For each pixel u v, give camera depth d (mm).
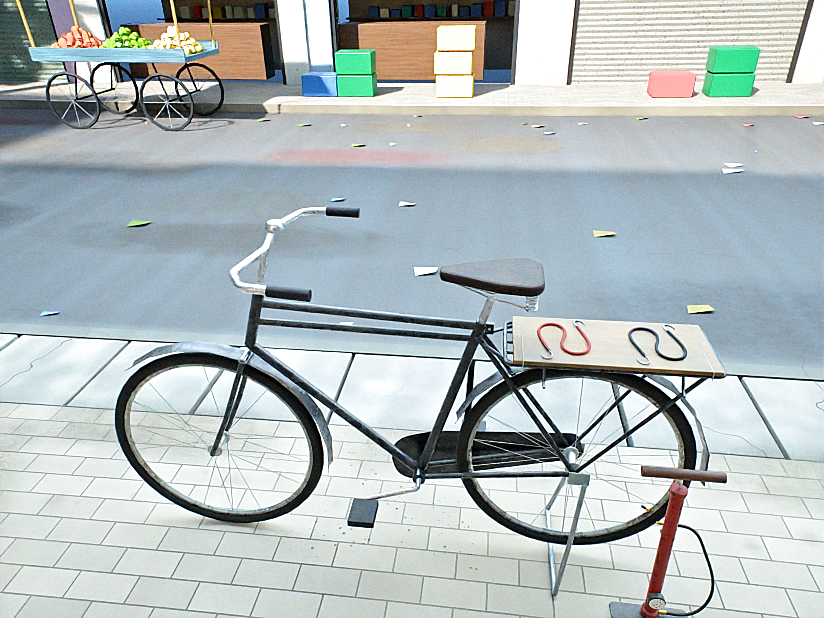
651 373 1567
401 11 11581
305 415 1915
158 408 2785
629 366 1566
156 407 2792
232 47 10277
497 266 1630
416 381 2932
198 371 3038
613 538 1981
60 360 3150
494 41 11687
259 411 2747
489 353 1698
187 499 2175
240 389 1975
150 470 2135
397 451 1943
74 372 3052
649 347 1642
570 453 1887
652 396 1714
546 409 2731
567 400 2785
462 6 11326
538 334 1697
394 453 1941
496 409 2736
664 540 1695
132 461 2105
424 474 1945
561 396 2812
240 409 2763
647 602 1823
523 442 1948
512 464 1996
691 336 1687
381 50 10044
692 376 1555
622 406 2750
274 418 2702
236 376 1819
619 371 1576
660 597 1773
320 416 1944
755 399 2779
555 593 1906
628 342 1666
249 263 1588
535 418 1762
